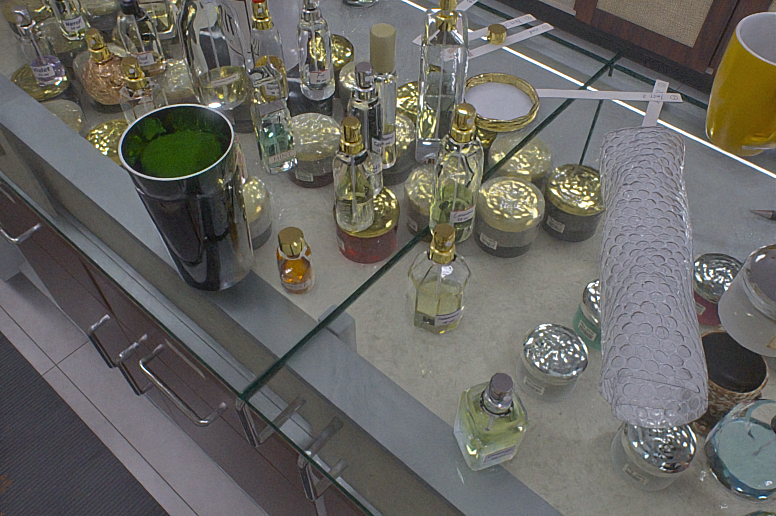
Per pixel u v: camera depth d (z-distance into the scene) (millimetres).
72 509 1250
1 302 1547
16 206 928
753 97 558
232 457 1003
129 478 1288
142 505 1256
